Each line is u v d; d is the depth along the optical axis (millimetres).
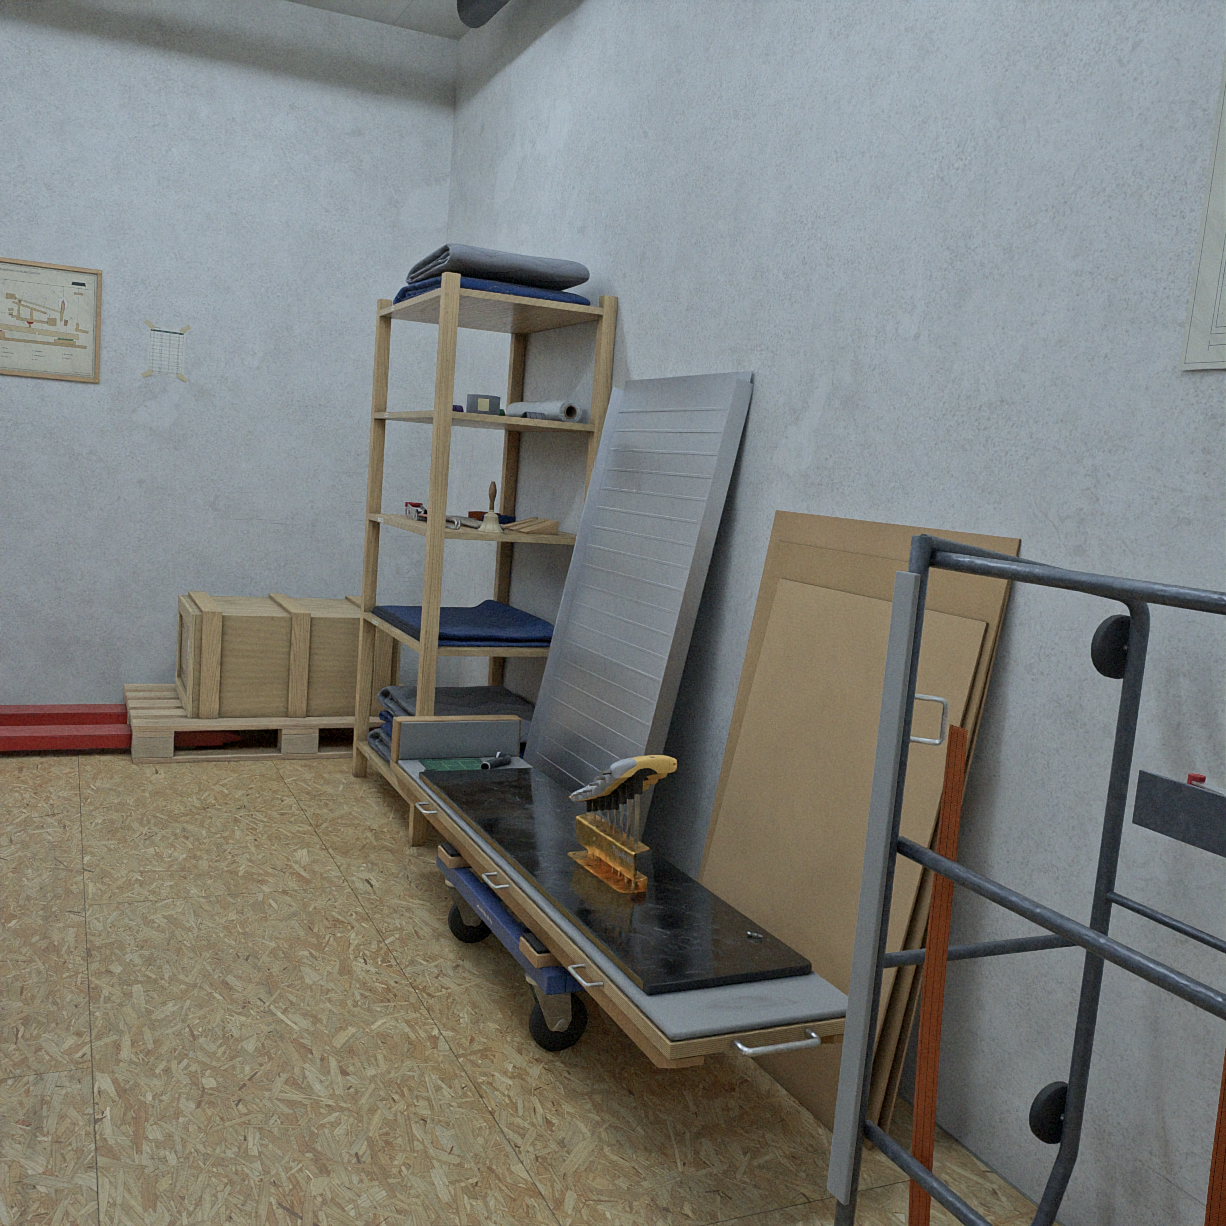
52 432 4929
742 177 3086
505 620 4186
